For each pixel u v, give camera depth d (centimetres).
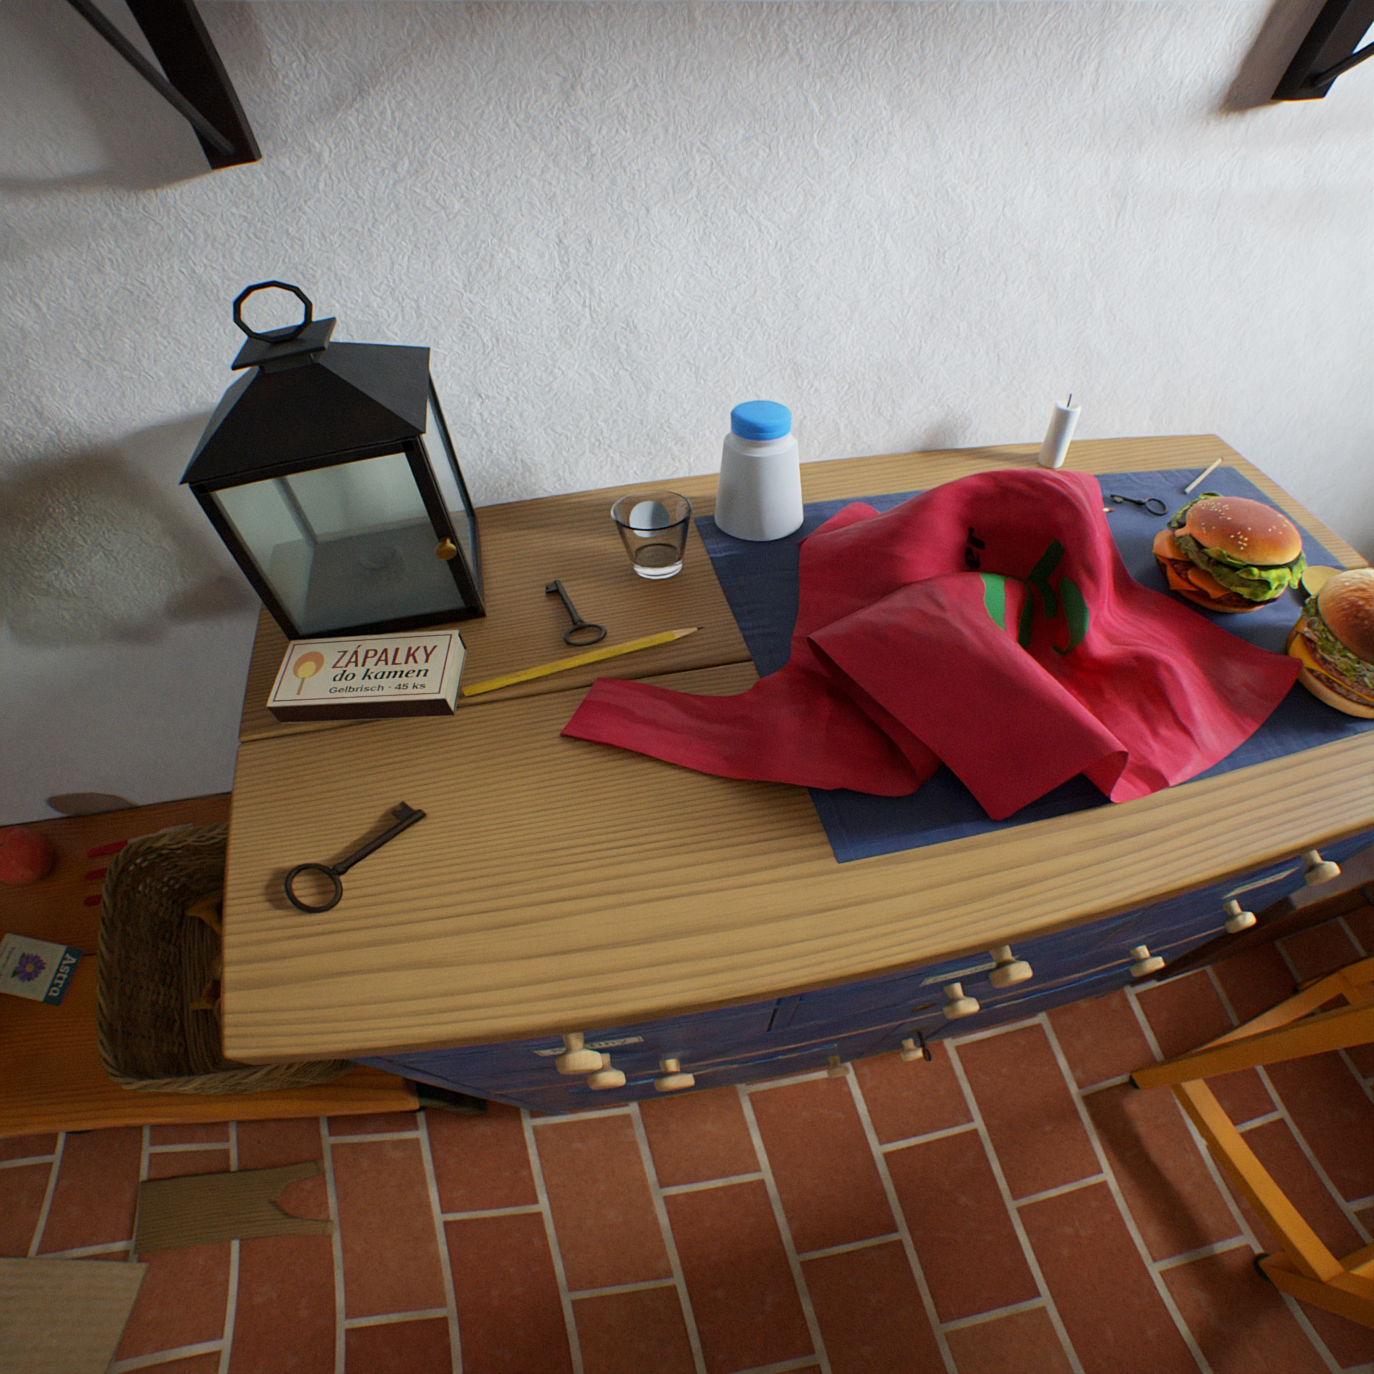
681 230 45.8
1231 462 64.7
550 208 42.9
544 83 35.8
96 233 37.3
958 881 39.4
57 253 37.6
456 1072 55.3
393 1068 50.7
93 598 61.8
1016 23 36.2
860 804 42.7
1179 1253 83.6
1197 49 38.6
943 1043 108.5
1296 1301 79.5
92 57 30.9
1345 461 75.4
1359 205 48.7
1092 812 41.5
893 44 36.4
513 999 36.3
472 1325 82.8
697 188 43.3
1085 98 40.1
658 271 48.3
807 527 58.7
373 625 51.7
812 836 41.7
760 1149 99.5
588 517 60.8
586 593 54.9
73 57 30.8
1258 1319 78.5
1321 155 45.1
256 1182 91.6
